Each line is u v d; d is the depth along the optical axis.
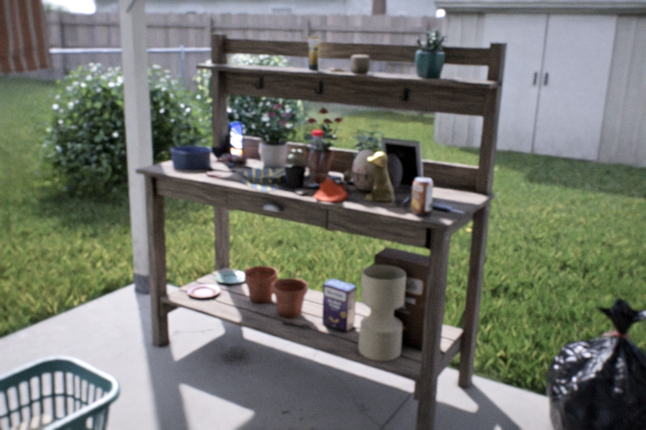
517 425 2.408
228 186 2.452
